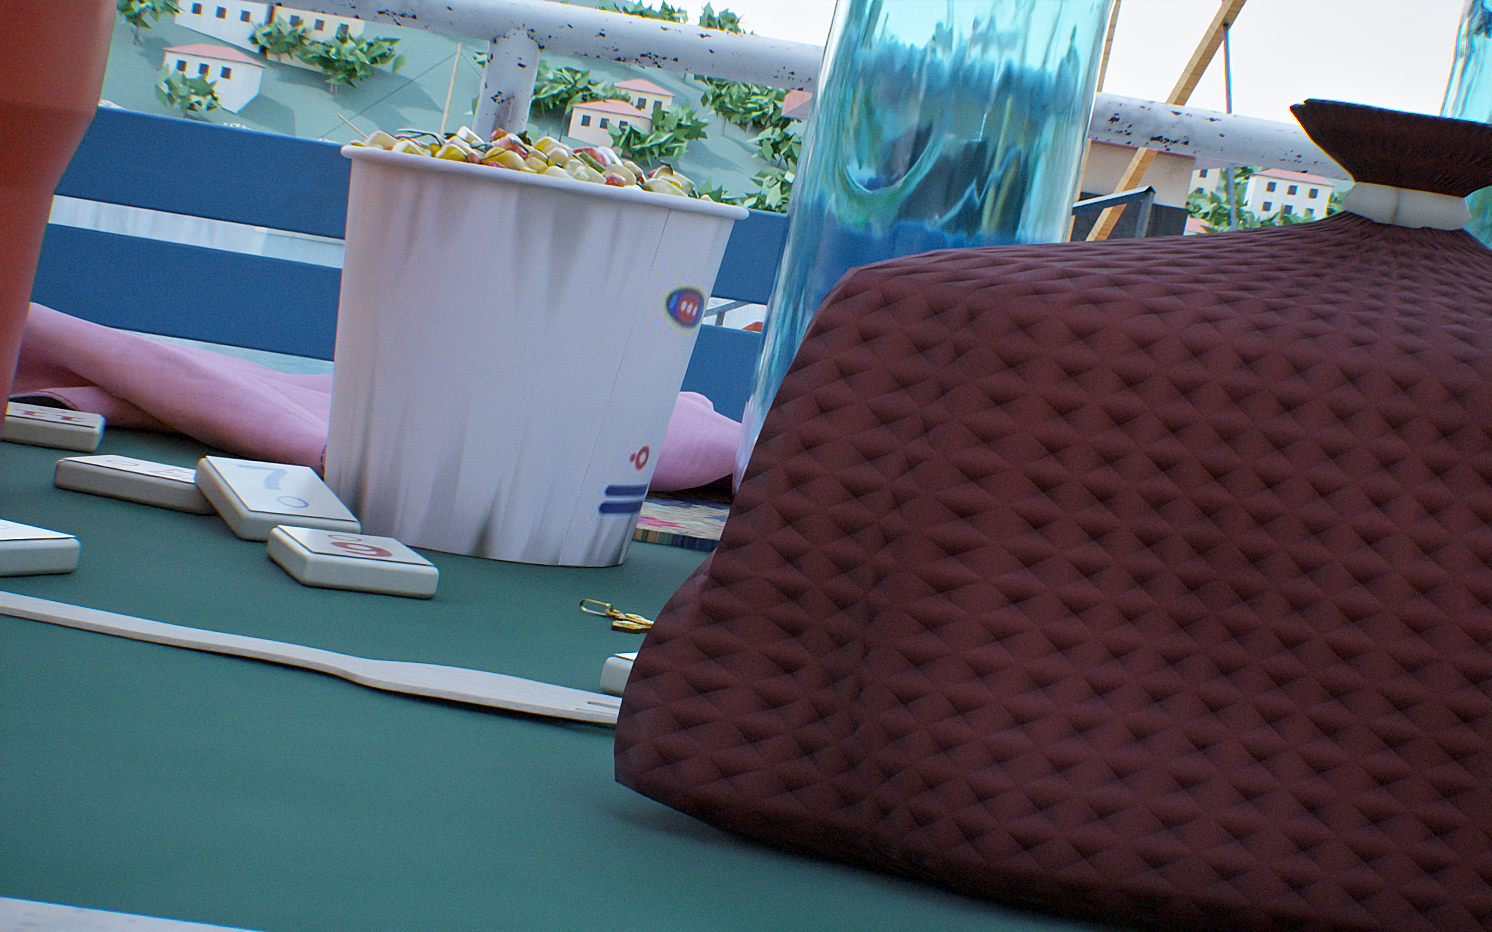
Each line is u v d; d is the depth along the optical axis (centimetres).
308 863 36.2
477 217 67.8
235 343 235.8
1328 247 41.7
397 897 35.2
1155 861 39.1
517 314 68.1
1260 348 39.8
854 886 39.9
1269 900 39.1
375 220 69.3
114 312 234.7
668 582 70.4
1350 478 39.3
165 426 86.4
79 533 62.6
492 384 68.4
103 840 35.7
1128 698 39.6
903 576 39.5
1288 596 39.4
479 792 42.2
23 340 86.7
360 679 49.1
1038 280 39.9
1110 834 39.1
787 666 40.7
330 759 42.8
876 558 39.8
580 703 50.0
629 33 251.9
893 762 39.6
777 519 40.5
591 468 69.7
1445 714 38.8
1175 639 39.9
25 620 50.6
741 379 239.5
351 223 70.6
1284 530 39.5
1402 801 39.0
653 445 71.5
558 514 69.6
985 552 39.6
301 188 234.8
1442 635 38.8
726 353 239.2
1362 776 39.1
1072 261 40.4
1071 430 39.4
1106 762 39.4
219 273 235.0
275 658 49.9
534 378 68.5
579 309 68.3
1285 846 39.1
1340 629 39.1
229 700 46.2
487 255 67.9
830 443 40.2
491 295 68.0
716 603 40.9
